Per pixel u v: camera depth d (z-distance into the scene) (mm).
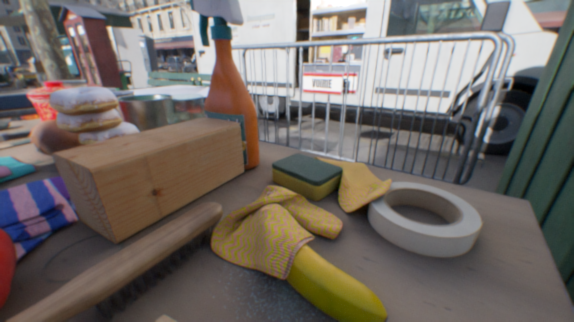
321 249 246
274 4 3260
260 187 367
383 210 265
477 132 2574
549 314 182
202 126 352
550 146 962
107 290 168
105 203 232
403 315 182
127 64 8718
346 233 268
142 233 270
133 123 539
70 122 387
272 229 224
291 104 3707
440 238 226
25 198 283
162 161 275
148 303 192
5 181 391
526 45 2110
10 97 1184
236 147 379
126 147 268
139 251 195
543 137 1021
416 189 309
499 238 259
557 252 717
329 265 191
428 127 3614
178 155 292
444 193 298
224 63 372
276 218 239
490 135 2522
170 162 284
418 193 310
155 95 622
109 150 259
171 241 208
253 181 385
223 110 387
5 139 590
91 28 3711
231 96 378
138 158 251
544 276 213
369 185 359
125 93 625
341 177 355
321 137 3181
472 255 237
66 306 153
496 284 206
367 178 380
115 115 431
